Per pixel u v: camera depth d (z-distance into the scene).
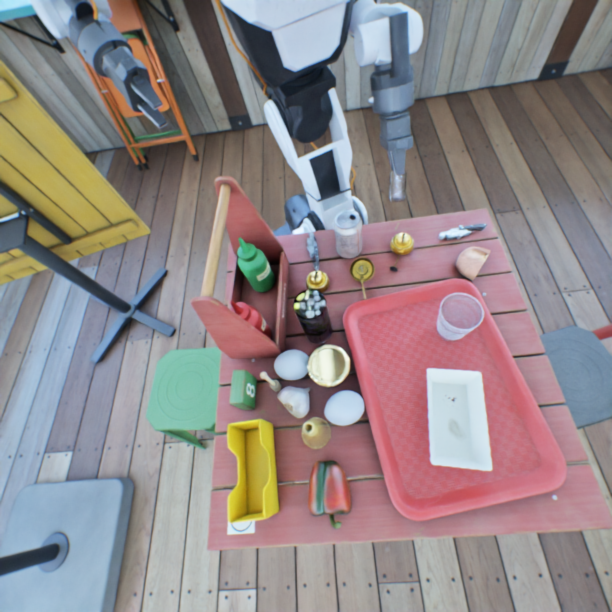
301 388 0.668
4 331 1.786
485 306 0.708
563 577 1.057
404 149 0.707
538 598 1.042
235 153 2.218
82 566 1.175
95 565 1.171
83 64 1.800
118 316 1.736
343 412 0.611
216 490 0.634
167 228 1.982
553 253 1.582
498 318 0.717
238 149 2.233
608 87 2.051
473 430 0.613
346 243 0.769
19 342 1.740
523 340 0.688
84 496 1.281
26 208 1.128
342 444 0.642
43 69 1.920
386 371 0.692
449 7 1.784
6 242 1.108
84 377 1.599
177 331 1.649
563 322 1.426
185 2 1.683
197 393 1.025
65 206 1.196
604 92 2.036
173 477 1.341
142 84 0.642
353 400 0.621
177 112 1.978
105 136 2.317
